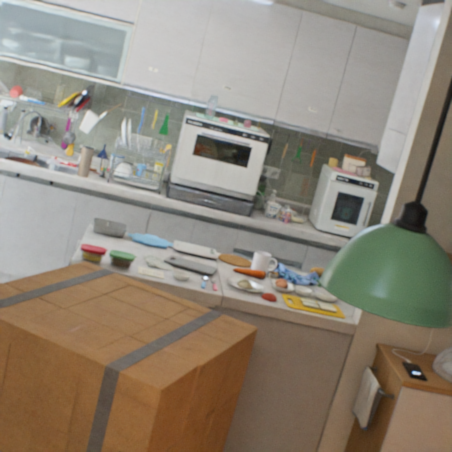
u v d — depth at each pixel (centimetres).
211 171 488.5
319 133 523.0
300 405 335.0
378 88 516.3
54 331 228.9
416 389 291.5
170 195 489.9
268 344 326.8
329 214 506.9
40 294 255.5
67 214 488.0
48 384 223.3
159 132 519.2
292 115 517.2
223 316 281.9
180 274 328.9
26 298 248.6
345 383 331.6
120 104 522.3
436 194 313.2
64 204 486.3
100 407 216.6
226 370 259.0
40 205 485.4
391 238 111.0
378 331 326.5
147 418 211.6
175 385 218.1
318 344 328.3
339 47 507.9
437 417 294.8
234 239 499.1
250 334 272.6
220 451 287.4
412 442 296.8
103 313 254.2
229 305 319.2
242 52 504.7
